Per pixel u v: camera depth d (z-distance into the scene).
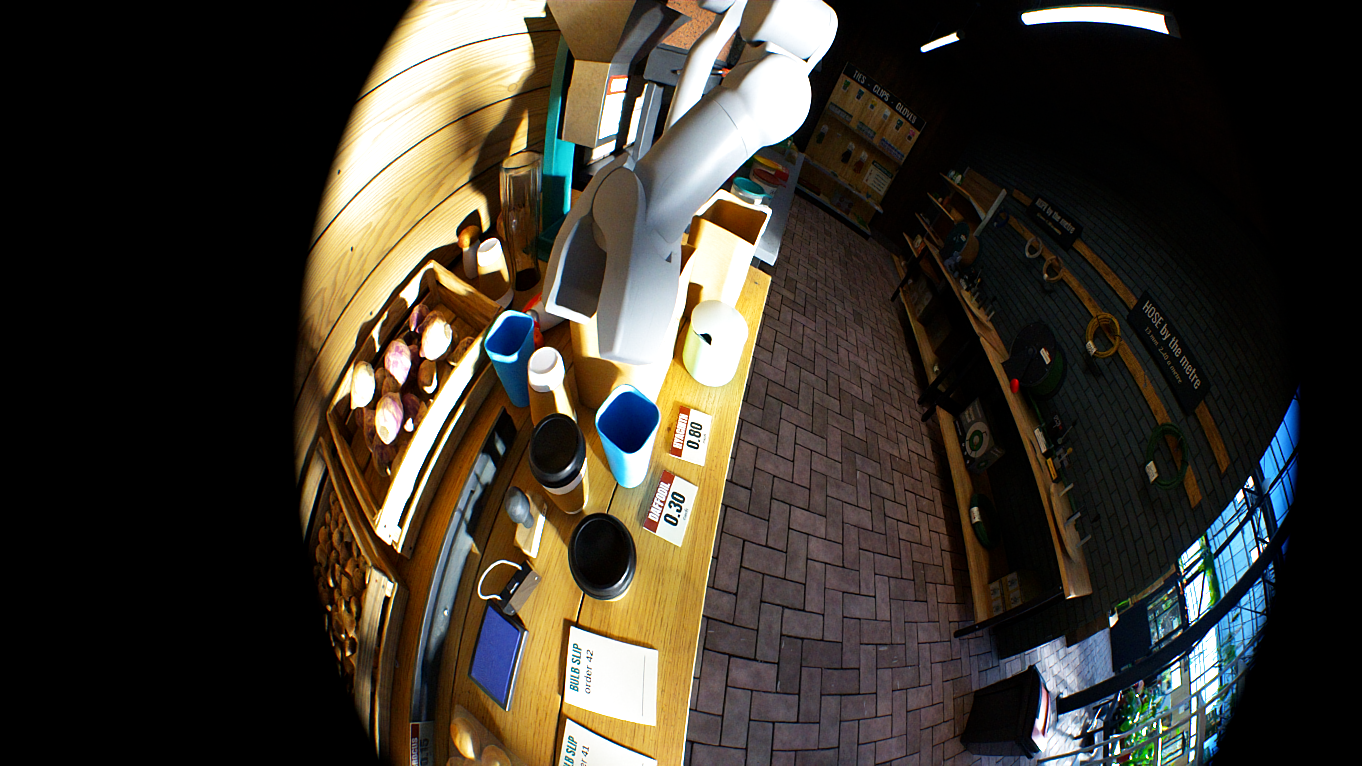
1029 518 1.697
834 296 2.807
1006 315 2.396
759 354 1.874
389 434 0.093
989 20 1.362
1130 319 1.087
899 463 1.990
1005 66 1.801
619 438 0.335
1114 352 1.181
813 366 2.072
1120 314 1.192
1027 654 1.604
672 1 0.400
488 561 0.188
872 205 4.131
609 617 0.248
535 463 0.199
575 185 0.649
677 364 0.471
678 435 0.407
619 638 0.243
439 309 0.235
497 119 0.232
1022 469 1.885
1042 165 2.012
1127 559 0.854
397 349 0.113
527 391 0.285
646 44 0.291
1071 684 1.630
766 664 0.985
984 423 1.961
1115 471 1.104
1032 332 1.636
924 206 4.312
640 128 0.671
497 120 0.233
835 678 1.059
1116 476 1.089
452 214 0.225
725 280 0.482
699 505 0.374
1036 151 2.090
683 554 0.331
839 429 1.877
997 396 2.326
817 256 3.147
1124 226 1.103
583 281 0.208
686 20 0.305
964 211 3.297
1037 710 0.767
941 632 1.412
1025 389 1.819
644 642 0.255
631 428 0.337
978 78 2.643
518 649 0.162
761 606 1.109
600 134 0.347
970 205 3.186
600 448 0.339
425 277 0.186
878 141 3.728
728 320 0.461
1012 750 0.766
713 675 0.877
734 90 0.170
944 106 3.179
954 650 1.374
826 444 1.760
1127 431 1.063
